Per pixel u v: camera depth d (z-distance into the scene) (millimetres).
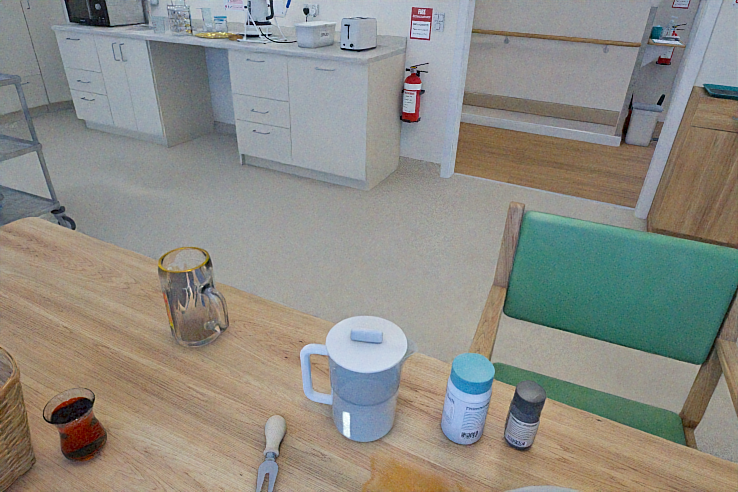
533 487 539
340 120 3127
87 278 1015
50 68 4696
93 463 639
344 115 3097
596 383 1821
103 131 4364
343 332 658
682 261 1020
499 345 1994
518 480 638
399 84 3373
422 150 3617
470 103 4885
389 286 2344
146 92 3810
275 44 3257
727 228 2604
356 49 3049
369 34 3090
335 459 658
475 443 687
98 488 608
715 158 2486
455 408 655
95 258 1085
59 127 4435
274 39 3489
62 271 1035
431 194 3337
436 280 2403
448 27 3142
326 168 3348
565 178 3691
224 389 761
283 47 3142
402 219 2985
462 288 2349
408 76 3313
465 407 644
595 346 2006
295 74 3125
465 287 2357
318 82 3075
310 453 665
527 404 634
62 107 4961
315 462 653
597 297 1108
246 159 3729
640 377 1854
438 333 2049
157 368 795
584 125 4513
